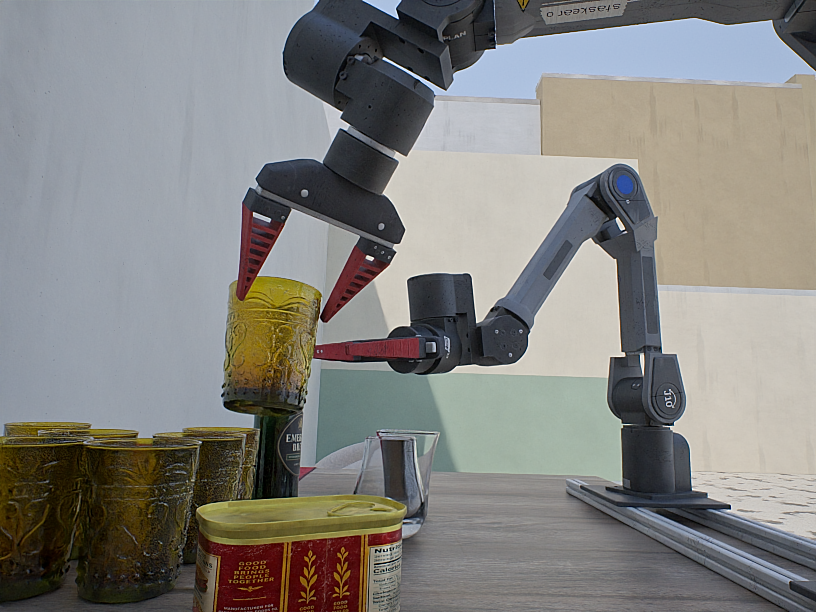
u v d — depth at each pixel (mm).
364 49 430
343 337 5957
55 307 1253
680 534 549
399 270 6097
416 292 672
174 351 1943
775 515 5162
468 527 636
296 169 413
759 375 8867
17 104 1106
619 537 610
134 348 1642
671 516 737
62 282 1276
